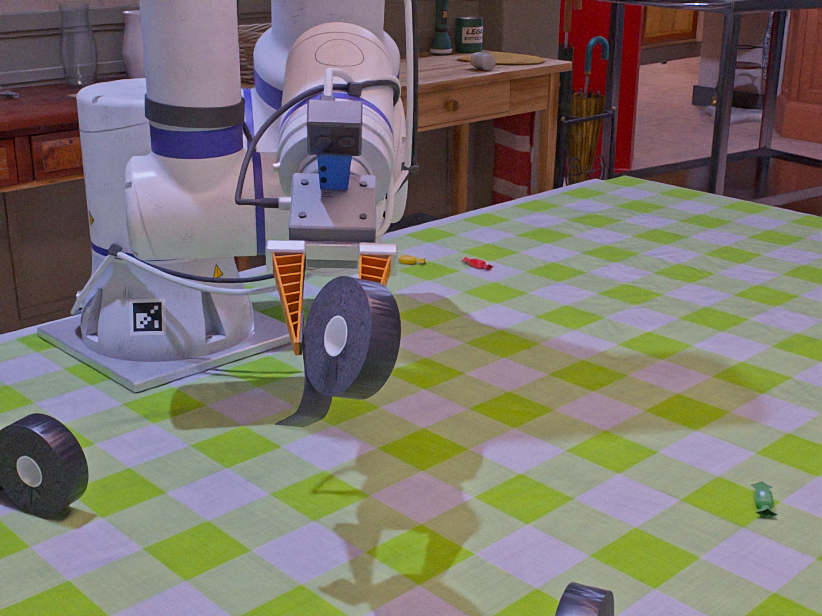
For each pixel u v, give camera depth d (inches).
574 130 160.08
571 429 43.05
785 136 238.29
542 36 145.31
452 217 72.04
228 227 40.66
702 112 266.27
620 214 72.39
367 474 39.65
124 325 47.87
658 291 58.21
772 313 55.17
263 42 46.13
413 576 33.69
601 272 61.15
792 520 36.79
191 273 48.05
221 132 39.82
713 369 48.58
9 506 37.50
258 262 129.09
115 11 108.45
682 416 44.16
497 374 48.01
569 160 162.61
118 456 40.88
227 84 39.45
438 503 37.76
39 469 36.14
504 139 139.57
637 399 45.65
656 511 37.31
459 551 34.99
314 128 32.77
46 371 48.19
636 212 72.87
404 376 47.78
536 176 151.78
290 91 37.85
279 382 47.16
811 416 44.19
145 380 46.23
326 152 33.84
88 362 48.60
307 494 38.31
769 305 56.25
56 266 111.85
